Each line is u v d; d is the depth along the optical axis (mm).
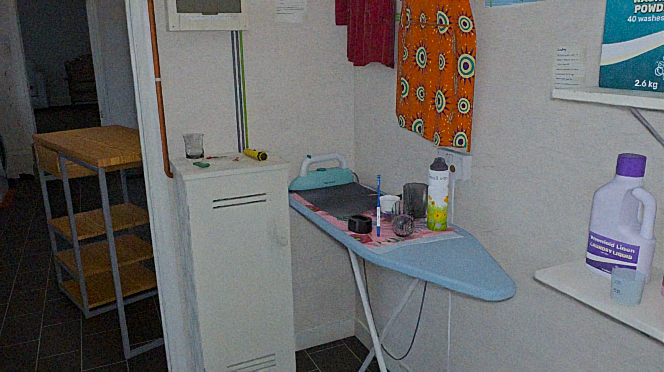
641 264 1044
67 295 3079
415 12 1724
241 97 2118
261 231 1973
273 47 2150
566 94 1017
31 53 9787
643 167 1032
